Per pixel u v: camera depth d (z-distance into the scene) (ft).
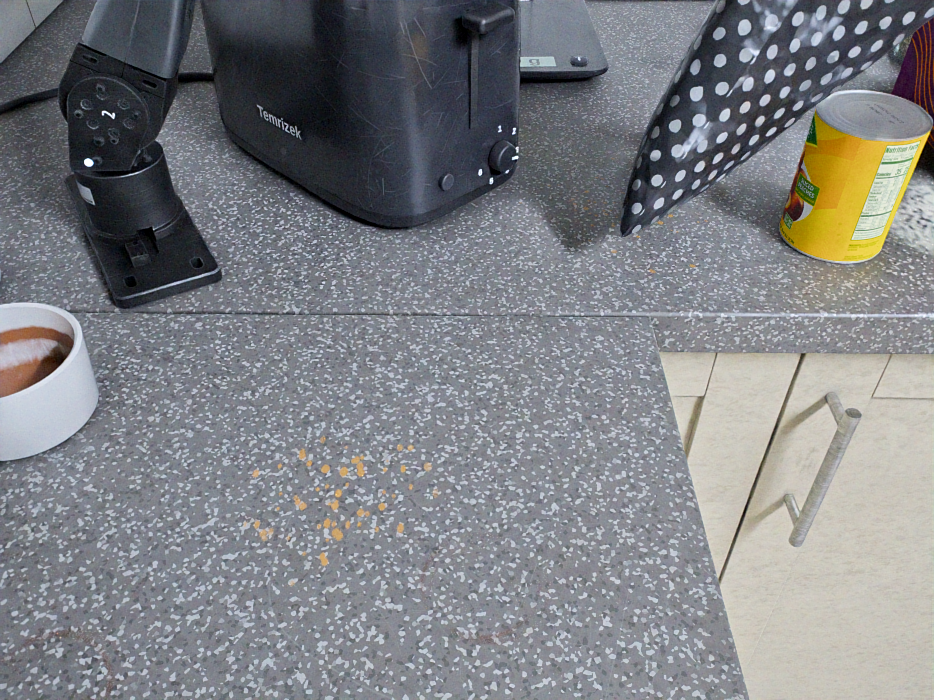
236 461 1.593
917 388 2.203
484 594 1.384
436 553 1.442
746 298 1.978
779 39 1.768
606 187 2.349
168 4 1.704
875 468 2.444
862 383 2.191
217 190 2.321
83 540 1.459
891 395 2.221
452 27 1.911
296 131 2.181
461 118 2.064
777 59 1.796
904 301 1.973
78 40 3.080
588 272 2.051
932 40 2.446
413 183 2.076
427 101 1.963
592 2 3.421
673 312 1.939
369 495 1.534
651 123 1.930
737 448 2.361
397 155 2.020
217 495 1.533
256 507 1.513
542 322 1.907
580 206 2.275
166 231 2.087
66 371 1.558
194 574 1.409
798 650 3.128
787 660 3.177
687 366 2.154
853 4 1.775
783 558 2.710
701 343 1.992
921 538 2.665
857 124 1.917
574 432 1.655
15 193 2.298
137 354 1.816
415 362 1.804
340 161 2.109
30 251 2.097
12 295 1.966
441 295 1.979
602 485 1.556
